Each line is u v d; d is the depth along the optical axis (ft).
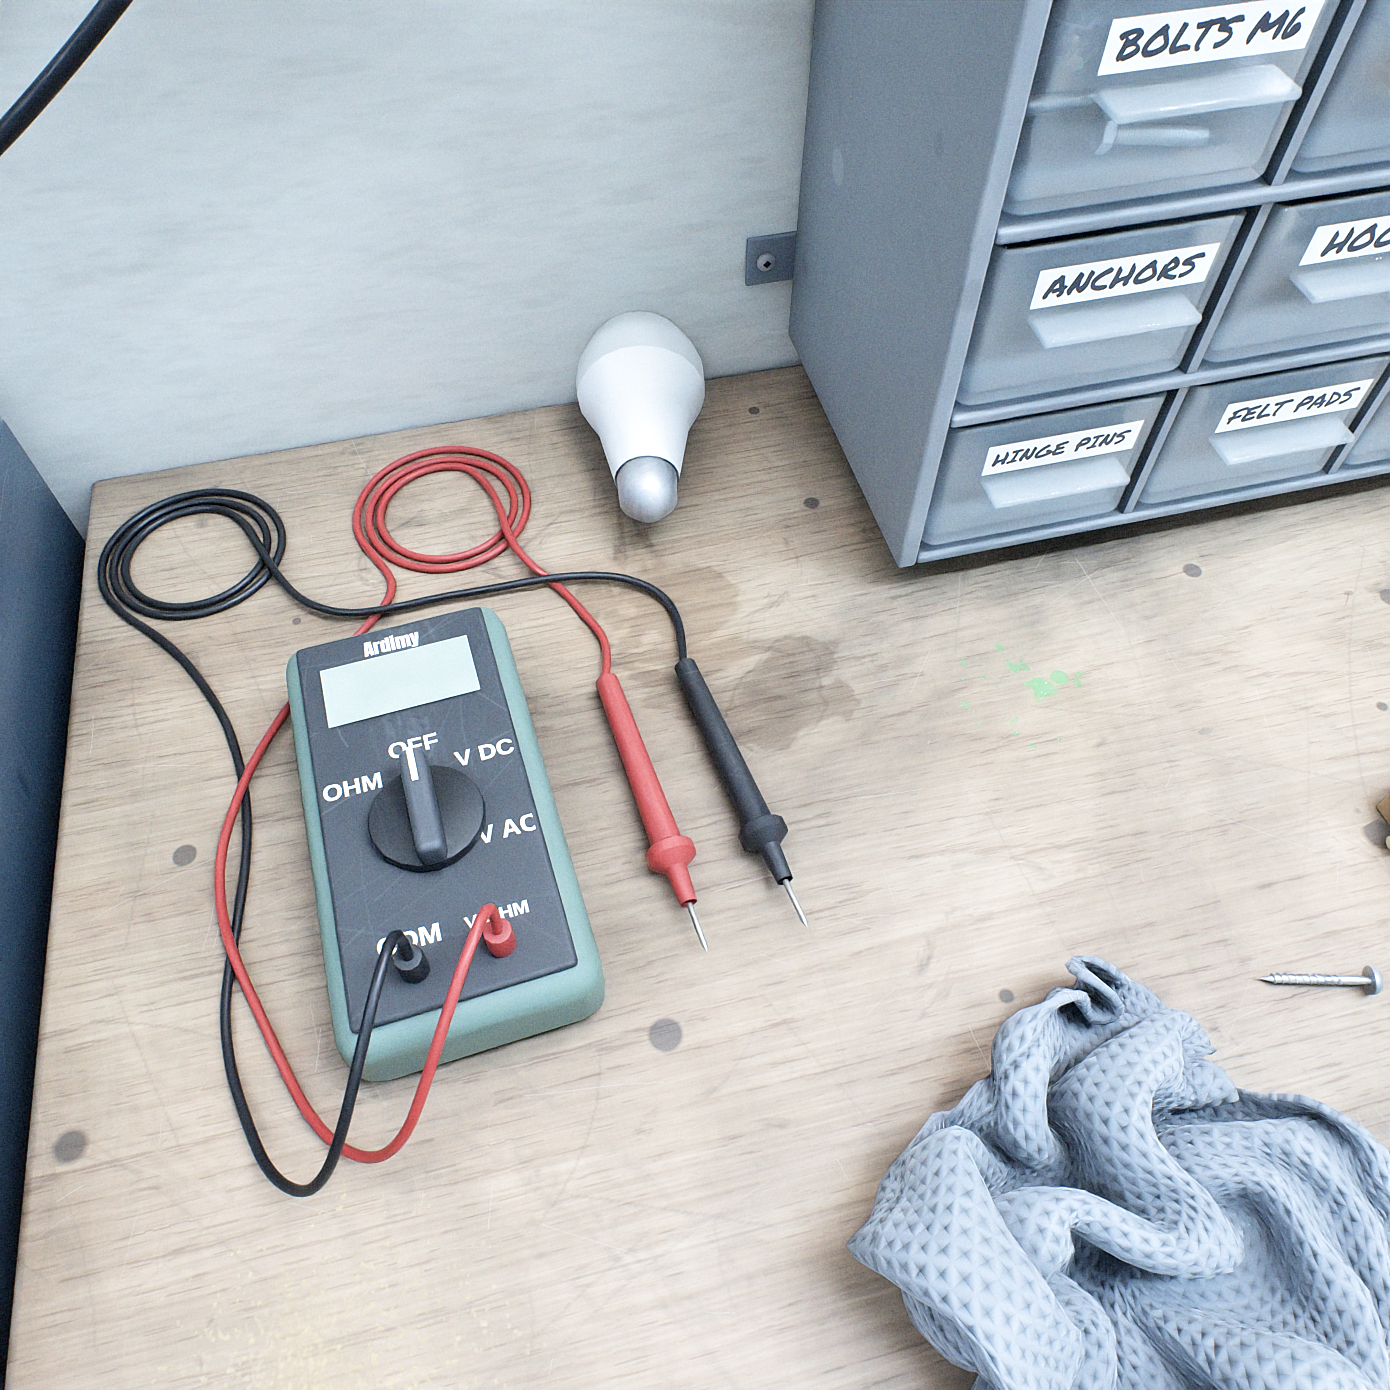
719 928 1.255
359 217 1.470
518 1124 1.133
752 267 1.663
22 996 1.246
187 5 1.229
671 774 1.373
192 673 1.454
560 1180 1.101
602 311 1.677
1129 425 1.350
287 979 1.223
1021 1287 0.869
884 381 1.404
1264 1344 0.923
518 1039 1.162
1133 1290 1.004
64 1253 1.066
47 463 1.658
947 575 1.559
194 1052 1.177
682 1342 1.020
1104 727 1.409
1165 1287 1.023
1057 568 1.565
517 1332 1.026
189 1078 1.161
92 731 1.415
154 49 1.256
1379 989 1.185
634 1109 1.141
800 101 1.487
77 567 1.653
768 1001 1.205
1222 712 1.421
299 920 1.263
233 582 1.559
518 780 1.223
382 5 1.275
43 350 1.513
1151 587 1.543
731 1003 1.204
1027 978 1.219
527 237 1.551
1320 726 1.408
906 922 1.258
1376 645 1.482
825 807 1.344
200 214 1.416
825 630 1.503
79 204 1.371
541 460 1.698
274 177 1.401
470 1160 1.113
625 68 1.397
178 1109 1.143
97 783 1.370
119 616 1.524
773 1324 1.028
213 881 1.292
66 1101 1.149
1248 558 1.574
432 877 1.155
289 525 1.622
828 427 1.738
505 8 1.309
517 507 1.631
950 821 1.332
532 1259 1.061
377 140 1.395
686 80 1.428
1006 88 0.974
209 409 1.650
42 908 1.333
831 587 1.547
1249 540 1.594
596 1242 1.069
